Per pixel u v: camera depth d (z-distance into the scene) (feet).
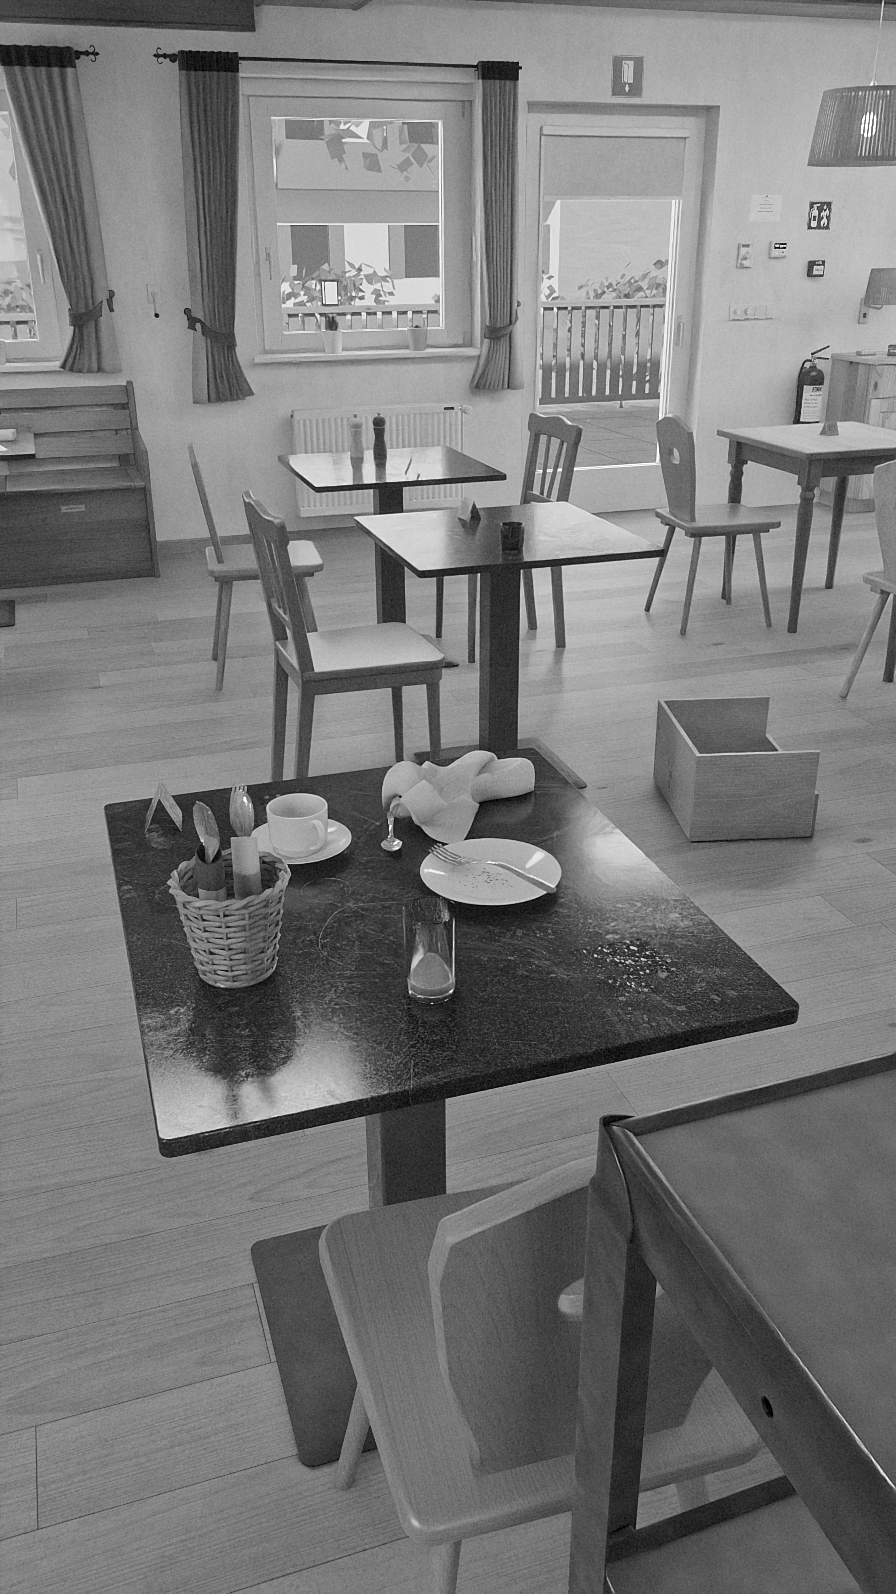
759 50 21.164
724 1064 8.098
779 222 22.473
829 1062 8.109
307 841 5.423
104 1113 7.689
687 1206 2.147
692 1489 4.153
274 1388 5.843
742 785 10.855
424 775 6.163
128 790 12.189
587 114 21.126
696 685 14.906
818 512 24.099
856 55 21.719
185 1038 4.276
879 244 23.253
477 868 5.366
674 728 11.431
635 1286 2.565
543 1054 4.178
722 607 18.014
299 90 19.529
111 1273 6.499
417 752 12.945
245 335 20.371
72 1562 5.081
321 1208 6.923
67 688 14.970
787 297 23.092
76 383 19.856
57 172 18.422
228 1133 3.850
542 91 20.330
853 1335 1.894
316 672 10.856
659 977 4.606
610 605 18.153
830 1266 2.021
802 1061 8.121
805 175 22.281
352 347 21.421
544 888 5.095
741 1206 2.146
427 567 10.338
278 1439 5.594
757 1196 2.168
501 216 20.553
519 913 5.049
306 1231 6.716
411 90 20.033
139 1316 6.239
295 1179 7.138
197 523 21.323
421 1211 4.842
